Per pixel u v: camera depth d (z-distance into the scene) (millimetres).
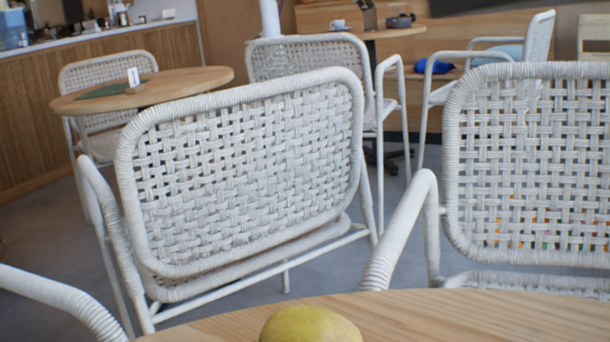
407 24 2373
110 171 3205
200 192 842
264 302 1600
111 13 3732
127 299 1692
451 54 1963
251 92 799
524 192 781
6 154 2802
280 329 228
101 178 888
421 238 1884
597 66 697
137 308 844
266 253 990
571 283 762
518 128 769
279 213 957
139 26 3635
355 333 228
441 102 2103
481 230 813
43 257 2071
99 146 2073
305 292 1631
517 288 787
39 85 2966
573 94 726
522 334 261
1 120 2751
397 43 3257
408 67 3167
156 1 4357
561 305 279
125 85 1514
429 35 3129
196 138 794
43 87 3000
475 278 827
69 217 2499
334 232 1060
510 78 753
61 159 3166
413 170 2586
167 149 777
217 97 774
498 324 273
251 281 960
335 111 950
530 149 766
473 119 787
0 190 2780
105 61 2250
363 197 1089
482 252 808
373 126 1856
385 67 1822
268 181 909
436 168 2574
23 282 539
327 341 218
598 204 737
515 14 2812
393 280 1635
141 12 4497
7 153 2805
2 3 2769
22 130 2891
